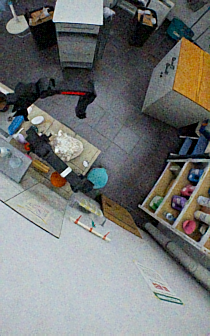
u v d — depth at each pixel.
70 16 1.051
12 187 0.690
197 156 1.569
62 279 0.362
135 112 2.076
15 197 0.620
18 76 1.815
